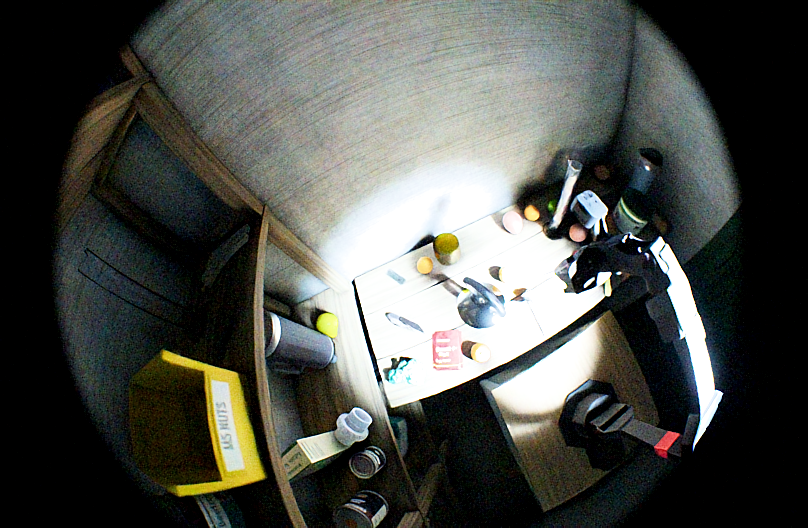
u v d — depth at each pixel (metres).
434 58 0.299
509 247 0.638
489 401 0.963
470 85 0.357
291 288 0.707
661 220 0.430
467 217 0.709
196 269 0.419
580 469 0.290
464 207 0.664
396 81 0.324
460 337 0.556
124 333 0.184
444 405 1.132
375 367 0.905
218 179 0.300
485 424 0.998
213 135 0.272
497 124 0.450
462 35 0.265
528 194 0.710
